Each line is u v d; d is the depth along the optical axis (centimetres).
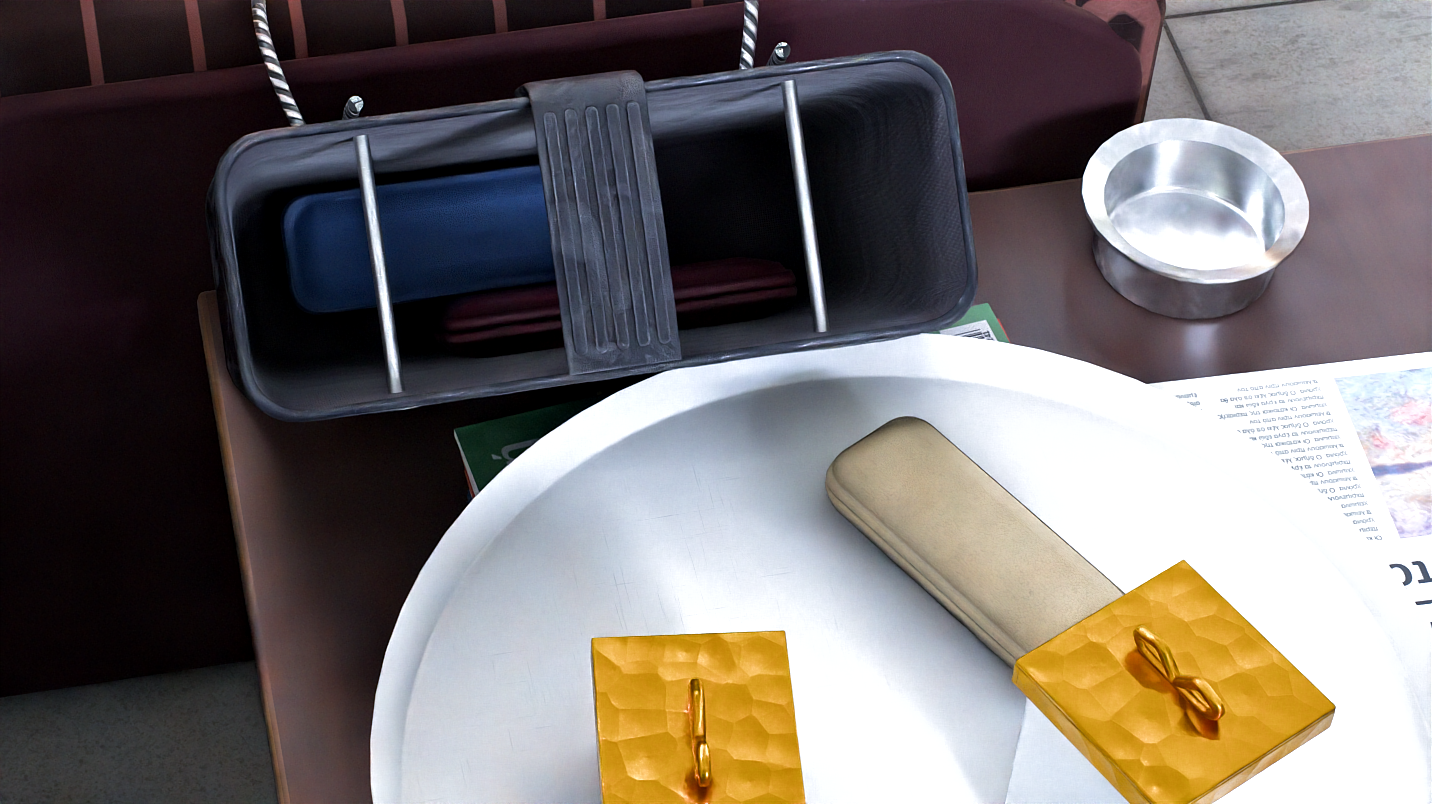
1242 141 177.4
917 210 155.5
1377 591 151.2
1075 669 133.5
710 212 171.6
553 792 142.7
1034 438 157.6
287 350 167.5
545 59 168.3
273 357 167.3
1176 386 170.2
